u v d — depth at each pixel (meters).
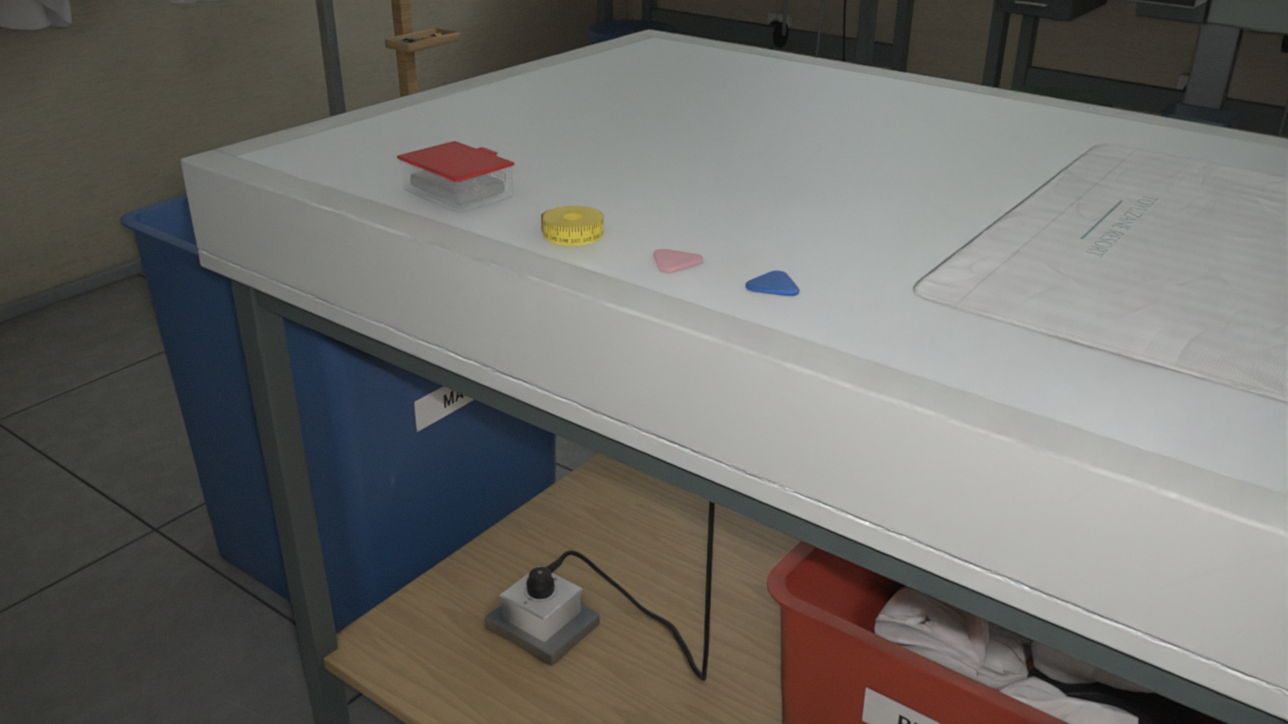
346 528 1.562
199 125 2.981
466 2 3.629
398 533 1.615
